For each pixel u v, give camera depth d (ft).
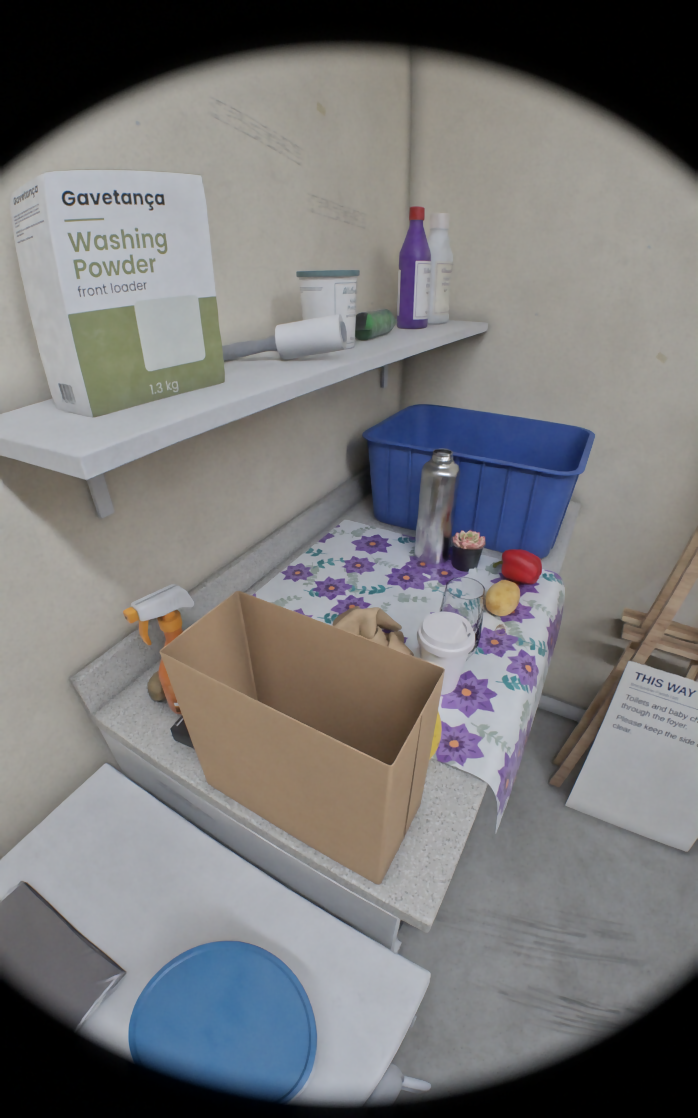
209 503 2.875
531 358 4.125
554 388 4.155
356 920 1.968
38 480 1.902
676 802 4.268
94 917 1.722
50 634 2.149
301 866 1.929
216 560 3.079
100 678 2.410
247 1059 1.089
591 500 4.486
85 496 2.127
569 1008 3.287
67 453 1.230
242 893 1.840
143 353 1.581
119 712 2.441
